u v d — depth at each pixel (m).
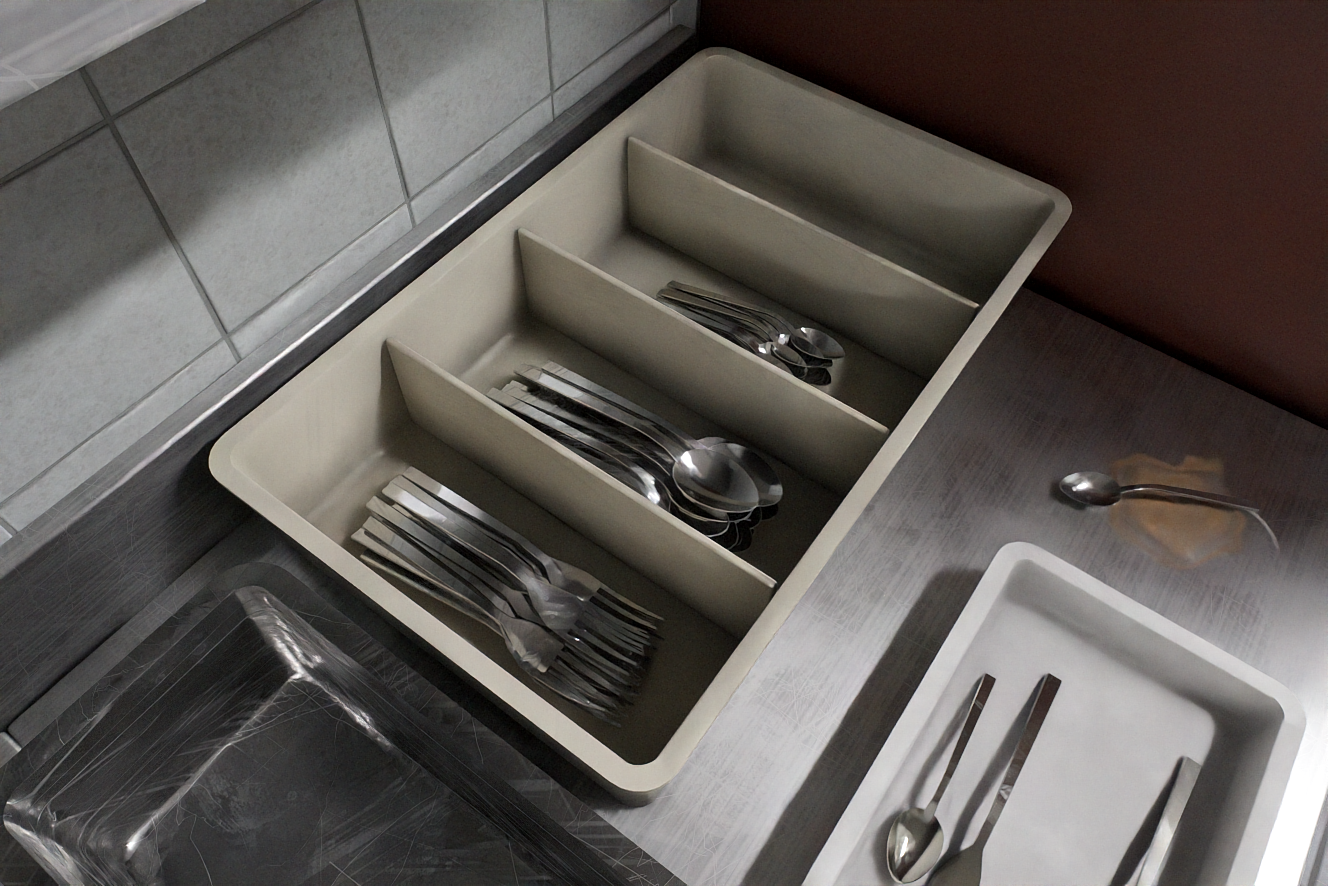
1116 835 0.522
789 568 0.614
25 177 0.422
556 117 0.732
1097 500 0.651
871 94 0.775
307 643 0.516
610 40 0.738
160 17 0.106
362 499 0.636
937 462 0.670
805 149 0.788
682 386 0.670
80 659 0.572
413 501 0.597
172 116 0.466
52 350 0.476
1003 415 0.696
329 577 0.608
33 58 0.097
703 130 0.823
